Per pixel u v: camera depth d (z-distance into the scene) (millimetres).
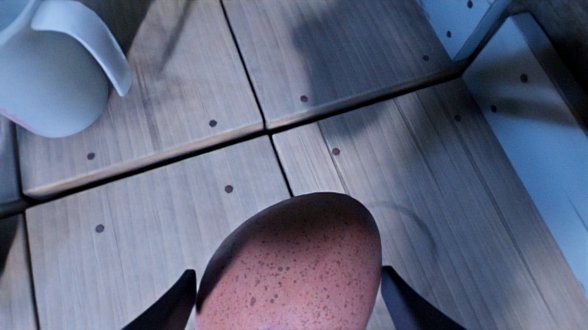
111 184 294
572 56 258
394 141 317
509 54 278
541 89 260
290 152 310
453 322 100
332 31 354
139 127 312
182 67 334
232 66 337
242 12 358
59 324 258
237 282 113
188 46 342
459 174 309
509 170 312
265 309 108
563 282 281
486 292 277
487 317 271
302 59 342
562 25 258
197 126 315
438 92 336
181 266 275
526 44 261
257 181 300
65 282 268
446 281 278
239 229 131
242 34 349
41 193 298
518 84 279
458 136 321
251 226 127
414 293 115
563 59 266
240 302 110
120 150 305
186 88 327
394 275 128
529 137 285
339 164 308
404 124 323
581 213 259
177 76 331
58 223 282
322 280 112
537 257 287
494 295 276
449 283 278
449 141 319
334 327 111
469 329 267
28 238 282
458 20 320
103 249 277
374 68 342
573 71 261
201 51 341
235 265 117
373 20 361
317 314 109
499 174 310
